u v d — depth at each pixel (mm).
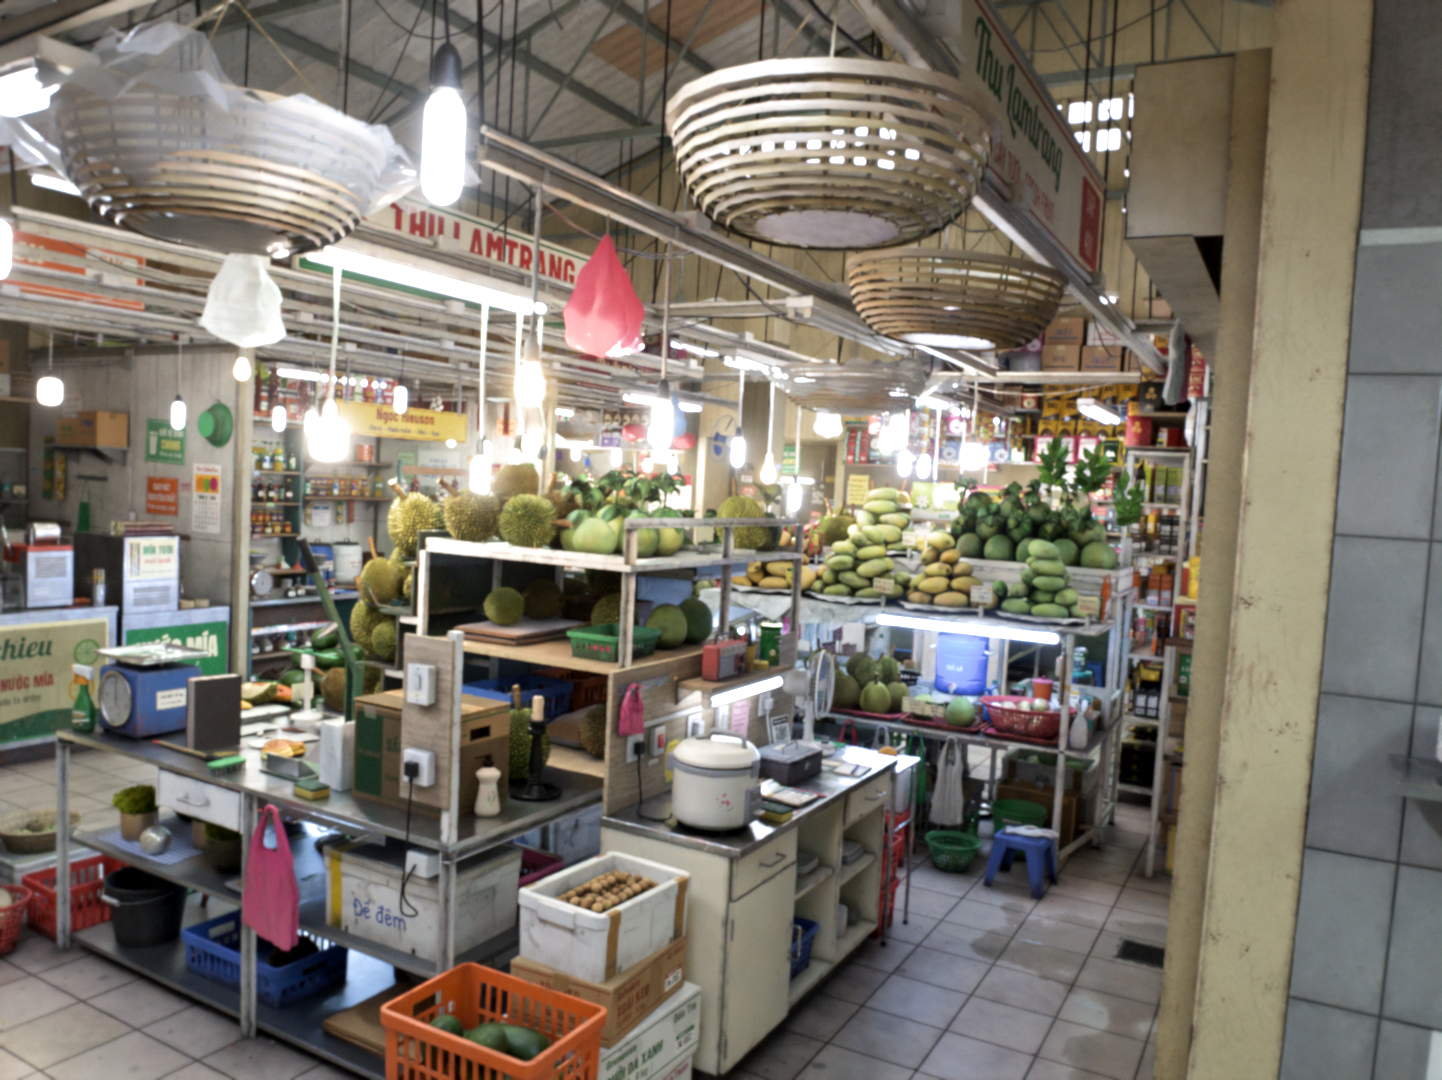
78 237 3888
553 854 4405
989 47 2763
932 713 5352
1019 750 6086
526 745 3349
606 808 3213
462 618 4225
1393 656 1613
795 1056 3327
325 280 4866
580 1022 2625
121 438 7478
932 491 6505
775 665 3919
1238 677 1721
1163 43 9619
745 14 10085
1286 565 1683
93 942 3672
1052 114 3411
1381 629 1620
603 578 4532
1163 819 5083
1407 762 1559
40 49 1931
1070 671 4961
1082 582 5502
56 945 3755
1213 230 1894
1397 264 1594
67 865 3710
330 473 10296
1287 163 1662
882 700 5483
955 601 5294
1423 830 1599
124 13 8025
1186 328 2898
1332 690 1655
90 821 5057
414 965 2900
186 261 4277
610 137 8887
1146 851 5486
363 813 2990
